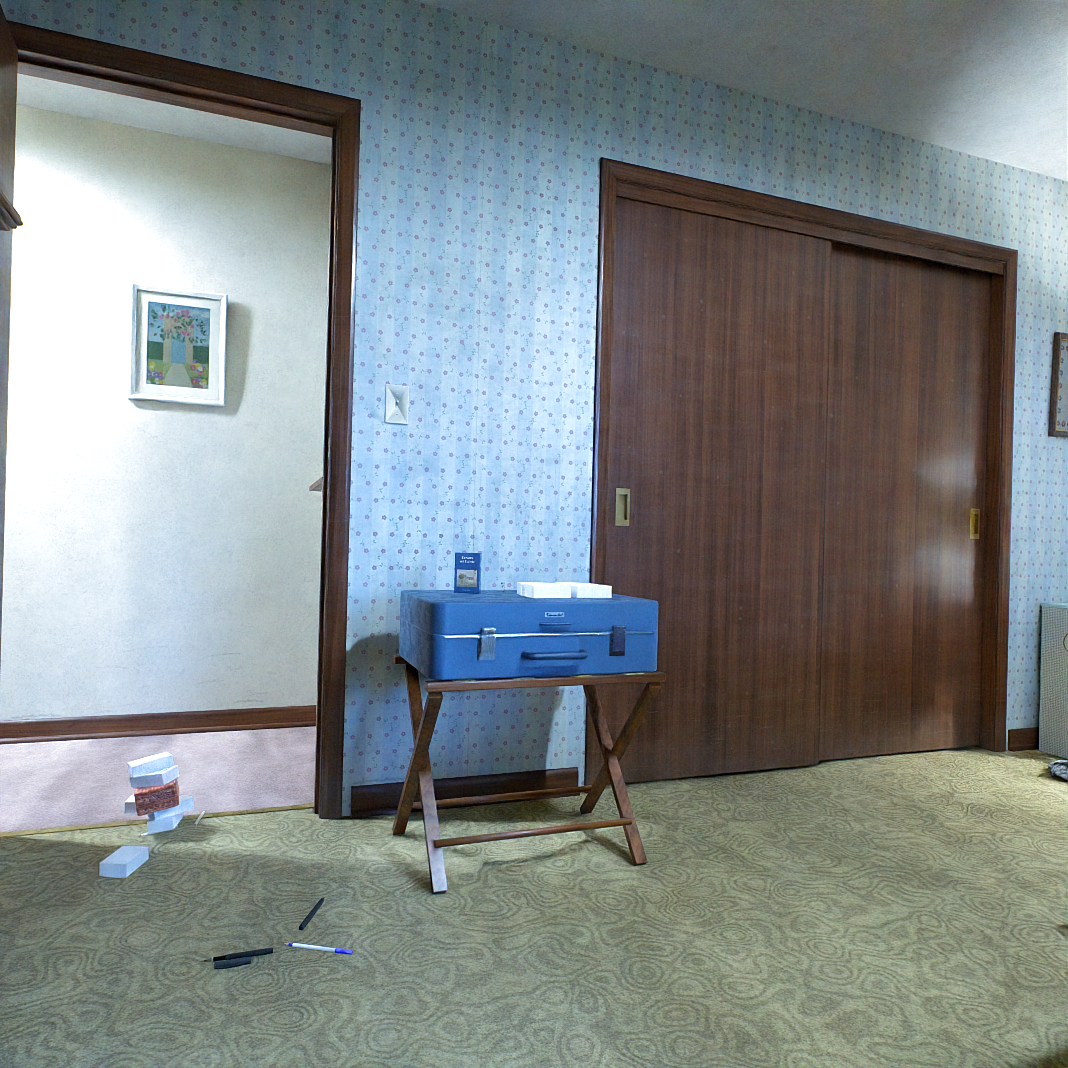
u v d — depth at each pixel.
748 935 1.603
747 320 2.730
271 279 3.225
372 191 2.245
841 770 2.822
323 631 2.231
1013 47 2.426
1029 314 3.208
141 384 3.046
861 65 2.536
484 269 2.367
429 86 2.303
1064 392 3.267
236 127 3.025
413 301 2.290
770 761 2.777
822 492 2.852
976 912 1.732
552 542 2.453
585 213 2.487
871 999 1.386
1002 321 3.155
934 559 3.104
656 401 2.602
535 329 2.428
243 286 3.186
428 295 2.306
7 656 2.900
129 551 3.043
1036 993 1.418
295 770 2.650
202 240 3.130
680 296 2.632
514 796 2.155
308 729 3.217
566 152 2.462
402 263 2.278
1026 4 2.235
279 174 3.233
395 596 2.277
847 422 2.942
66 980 1.379
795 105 2.775
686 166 2.619
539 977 1.428
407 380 2.285
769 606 2.771
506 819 2.235
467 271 2.348
